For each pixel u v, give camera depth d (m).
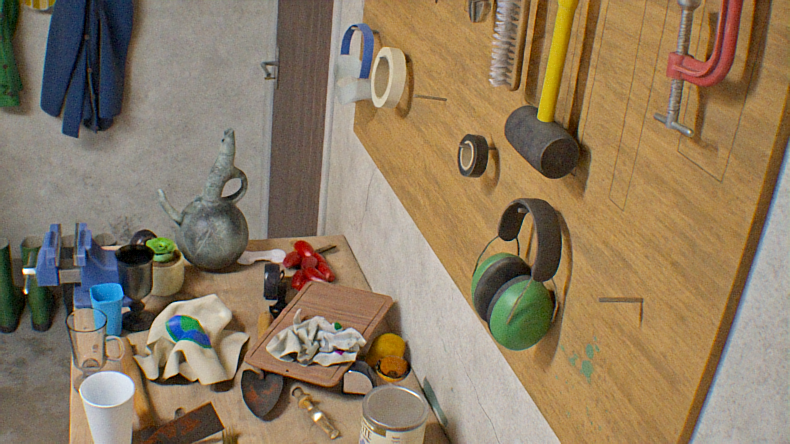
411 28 1.537
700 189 0.759
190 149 3.254
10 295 2.945
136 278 1.609
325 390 1.544
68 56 2.791
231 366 1.572
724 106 0.722
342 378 1.523
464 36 1.302
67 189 3.181
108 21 2.881
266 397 1.494
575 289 0.991
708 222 0.748
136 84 3.093
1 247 2.973
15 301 3.037
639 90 0.854
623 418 0.885
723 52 0.668
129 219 3.302
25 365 2.833
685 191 0.782
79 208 3.225
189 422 1.346
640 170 0.857
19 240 3.208
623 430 0.884
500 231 1.080
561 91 1.016
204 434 1.368
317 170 2.400
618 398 0.896
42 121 3.049
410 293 1.636
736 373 0.728
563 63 0.939
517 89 1.075
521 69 1.060
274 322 1.650
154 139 3.198
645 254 0.849
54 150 3.106
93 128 2.983
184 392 1.499
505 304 1.011
